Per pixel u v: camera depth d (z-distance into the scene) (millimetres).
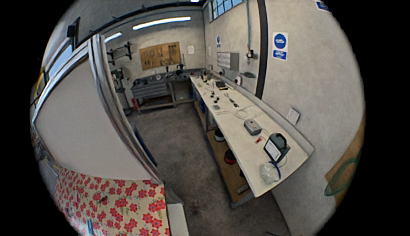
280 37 615
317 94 430
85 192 324
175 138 2137
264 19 672
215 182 1319
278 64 790
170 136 2192
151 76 3152
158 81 2694
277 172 524
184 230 617
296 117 670
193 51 3017
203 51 3075
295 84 652
